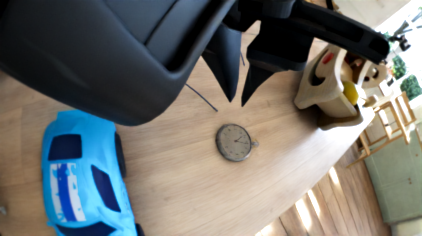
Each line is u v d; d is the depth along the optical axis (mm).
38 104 84
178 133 185
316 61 386
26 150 58
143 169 145
